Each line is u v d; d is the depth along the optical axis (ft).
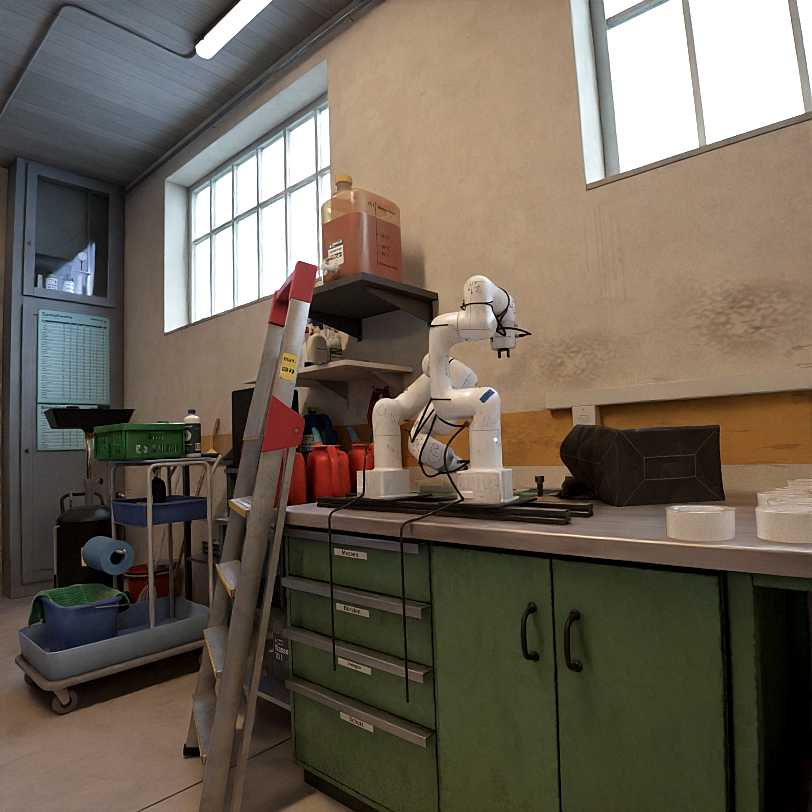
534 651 3.693
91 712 7.194
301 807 5.166
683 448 4.752
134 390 14.999
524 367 7.066
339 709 4.893
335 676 5.102
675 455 4.738
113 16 9.438
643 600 3.231
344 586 5.055
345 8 9.561
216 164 13.501
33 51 10.127
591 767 3.402
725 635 2.994
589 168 6.673
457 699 4.106
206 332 12.438
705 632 2.999
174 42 10.202
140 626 9.303
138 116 12.484
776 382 5.109
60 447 14.074
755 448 5.325
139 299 14.939
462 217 7.767
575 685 3.495
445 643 4.194
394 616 4.627
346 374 8.284
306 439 9.203
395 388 8.312
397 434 5.244
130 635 7.775
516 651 3.787
